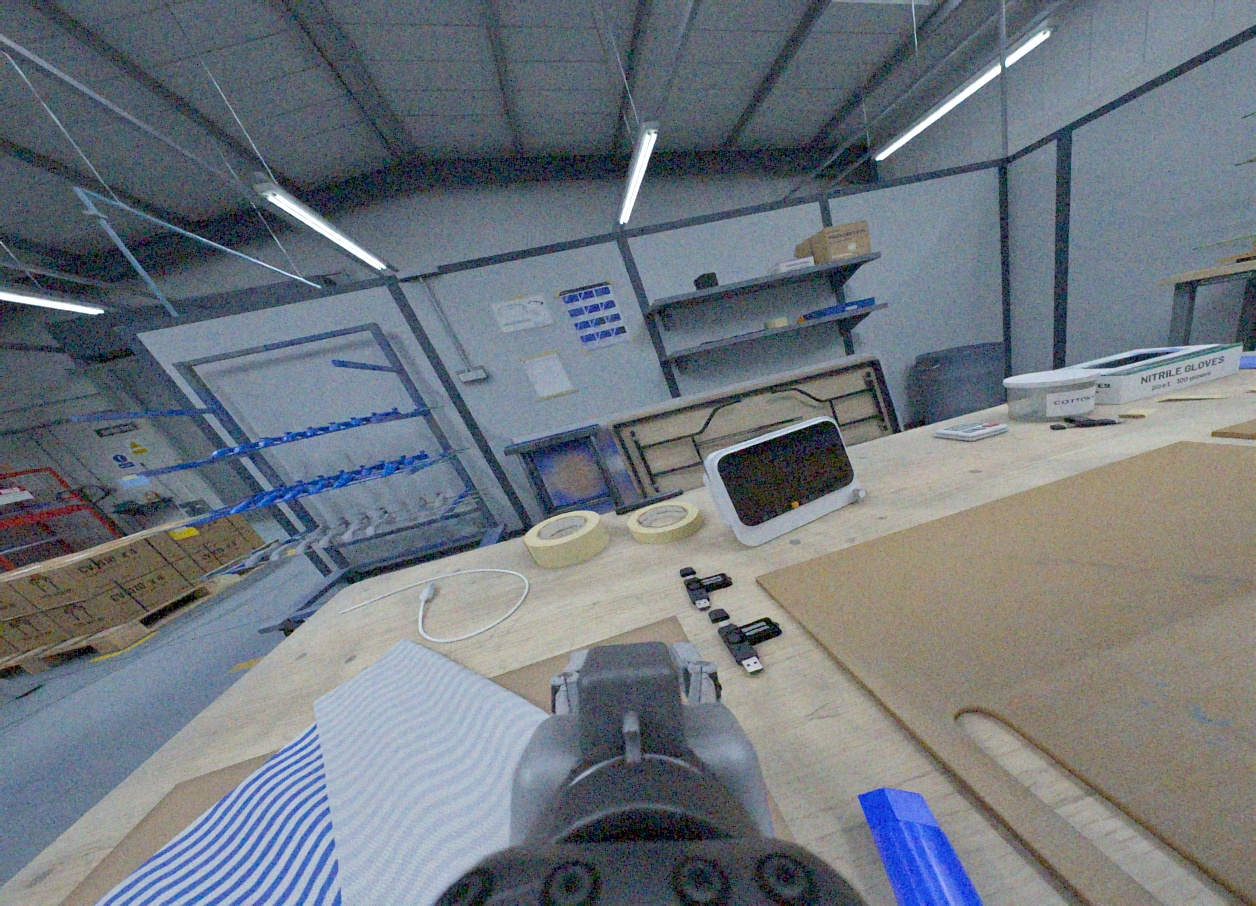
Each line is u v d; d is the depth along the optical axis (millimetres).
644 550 485
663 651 91
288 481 1940
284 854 216
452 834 204
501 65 3229
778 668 263
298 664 410
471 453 2066
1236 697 180
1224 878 131
